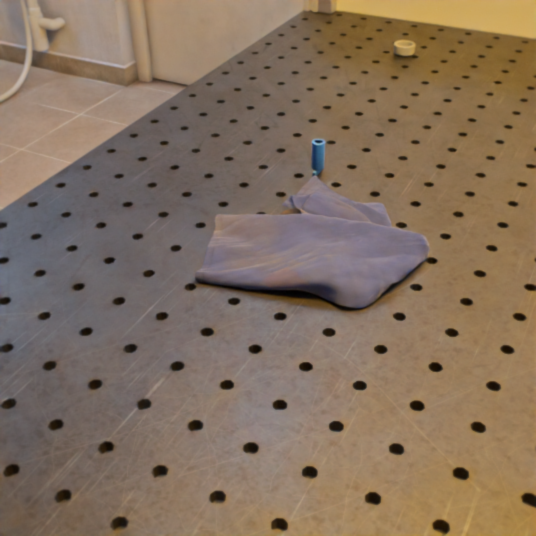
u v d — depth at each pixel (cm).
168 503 51.7
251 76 115.1
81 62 301.0
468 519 50.4
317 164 88.1
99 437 56.6
